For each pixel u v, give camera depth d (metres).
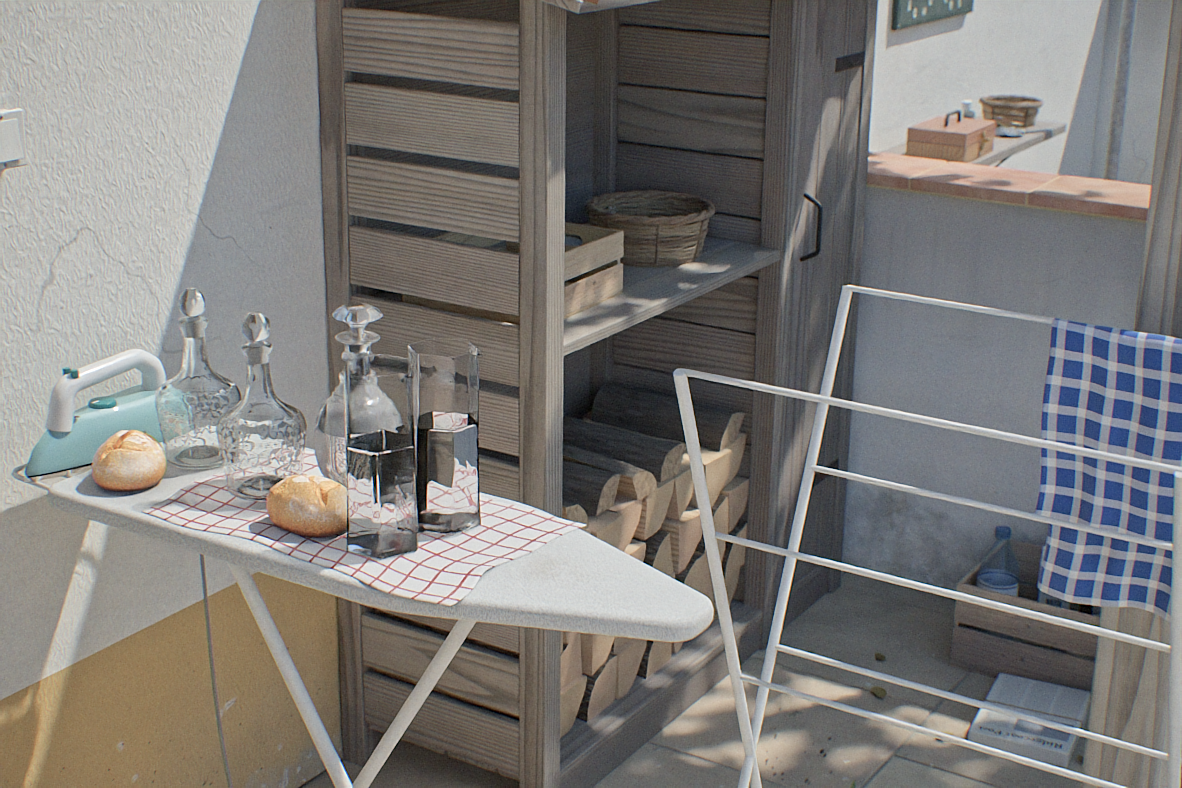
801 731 3.563
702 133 3.652
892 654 3.895
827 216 3.773
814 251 3.674
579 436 3.604
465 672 3.190
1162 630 2.220
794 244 3.655
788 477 3.852
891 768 3.429
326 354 3.165
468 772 3.393
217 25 2.783
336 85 2.983
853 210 3.888
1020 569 4.015
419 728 3.293
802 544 3.990
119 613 2.838
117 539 2.804
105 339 2.703
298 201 3.025
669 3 3.613
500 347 2.946
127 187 2.684
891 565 4.259
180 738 3.020
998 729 3.510
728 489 3.740
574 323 3.070
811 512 4.000
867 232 4.058
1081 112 6.820
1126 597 2.131
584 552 2.251
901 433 4.149
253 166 2.913
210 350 2.906
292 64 2.948
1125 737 2.287
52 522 2.679
